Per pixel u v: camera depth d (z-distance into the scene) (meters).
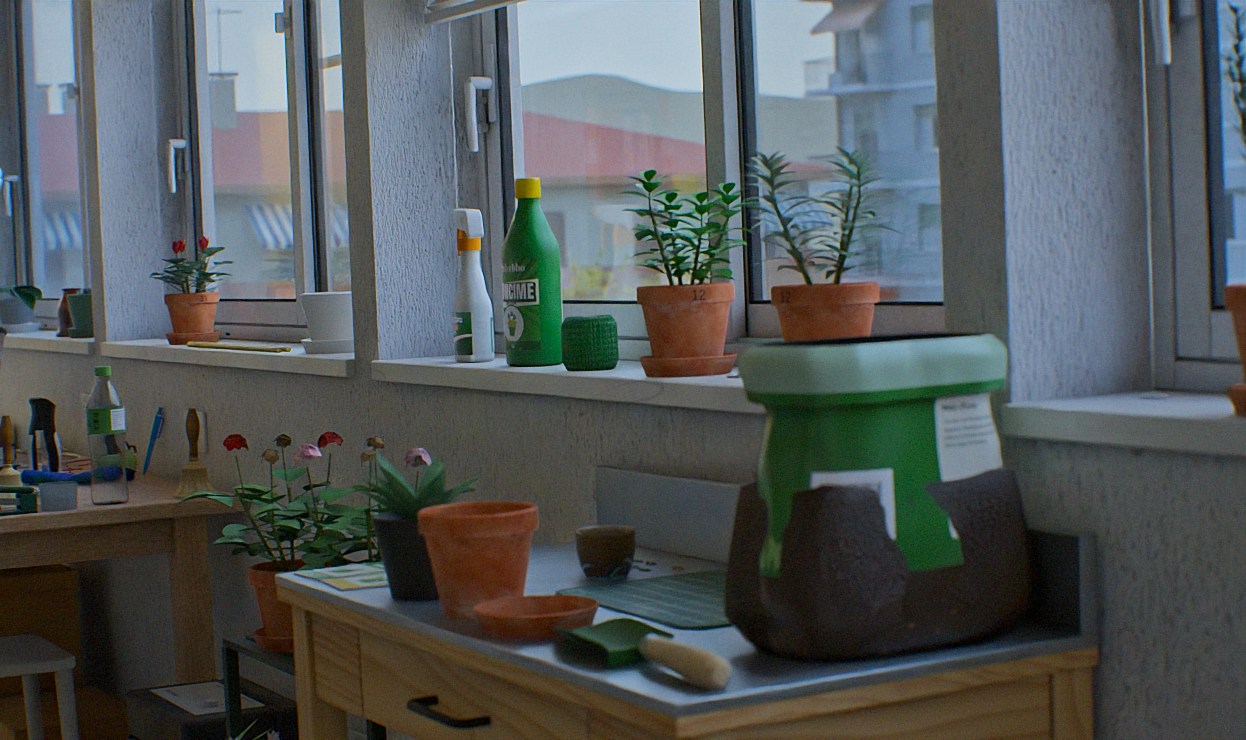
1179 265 2.085
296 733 3.548
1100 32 2.077
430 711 2.108
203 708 3.551
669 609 2.145
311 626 2.475
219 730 3.483
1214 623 1.820
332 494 2.914
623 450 2.701
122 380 4.588
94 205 4.693
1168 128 2.085
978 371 1.900
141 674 4.622
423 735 2.216
